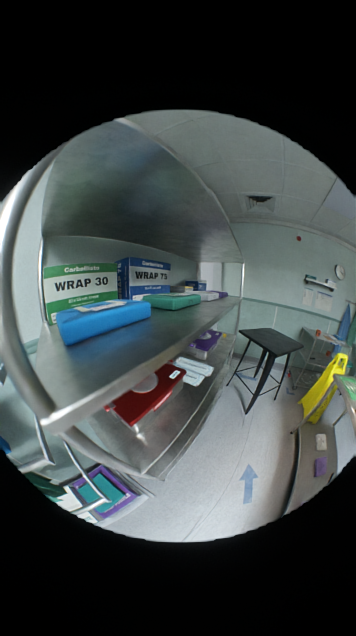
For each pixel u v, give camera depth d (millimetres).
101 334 199
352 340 694
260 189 642
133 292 470
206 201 205
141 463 195
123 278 454
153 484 404
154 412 354
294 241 1155
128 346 165
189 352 773
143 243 560
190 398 470
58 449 215
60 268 217
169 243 585
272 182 432
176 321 284
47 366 91
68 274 244
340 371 469
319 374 1183
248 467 486
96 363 120
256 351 2092
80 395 73
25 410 143
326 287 1025
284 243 1284
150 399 345
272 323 1812
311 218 611
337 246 573
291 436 614
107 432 272
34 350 245
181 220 325
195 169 570
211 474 504
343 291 771
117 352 148
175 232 434
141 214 269
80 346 151
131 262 423
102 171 64
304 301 1369
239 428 952
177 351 188
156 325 254
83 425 428
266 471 368
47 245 212
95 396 80
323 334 1068
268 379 1640
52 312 227
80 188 81
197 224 350
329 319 1095
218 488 348
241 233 1643
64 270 229
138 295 496
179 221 333
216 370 650
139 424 291
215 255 799
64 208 114
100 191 119
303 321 1453
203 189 158
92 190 105
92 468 368
